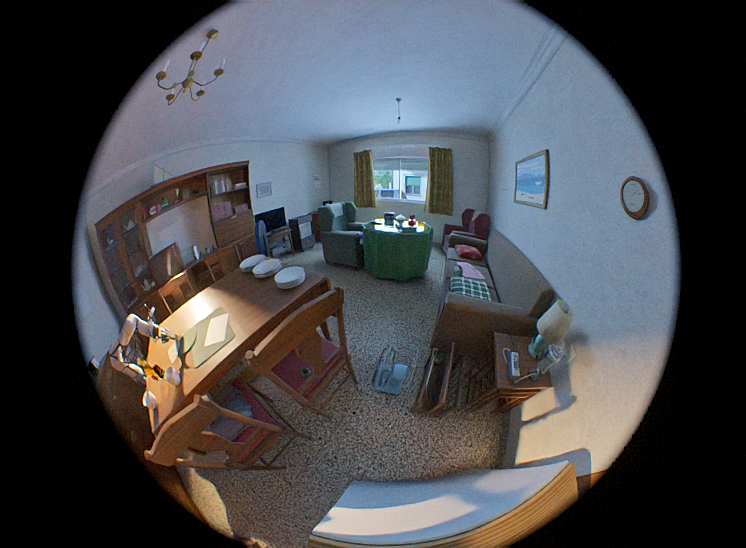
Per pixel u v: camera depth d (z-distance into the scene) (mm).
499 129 1225
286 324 352
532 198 857
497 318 776
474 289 1215
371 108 1568
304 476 244
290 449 413
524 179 945
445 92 890
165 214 586
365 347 1309
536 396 346
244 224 1955
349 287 2143
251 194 2114
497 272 1457
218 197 1485
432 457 415
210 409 101
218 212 1474
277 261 988
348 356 785
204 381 221
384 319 1622
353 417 736
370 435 615
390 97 1224
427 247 2061
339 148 3408
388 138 2840
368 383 994
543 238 744
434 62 405
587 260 251
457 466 296
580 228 295
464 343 979
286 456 350
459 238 2218
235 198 1817
